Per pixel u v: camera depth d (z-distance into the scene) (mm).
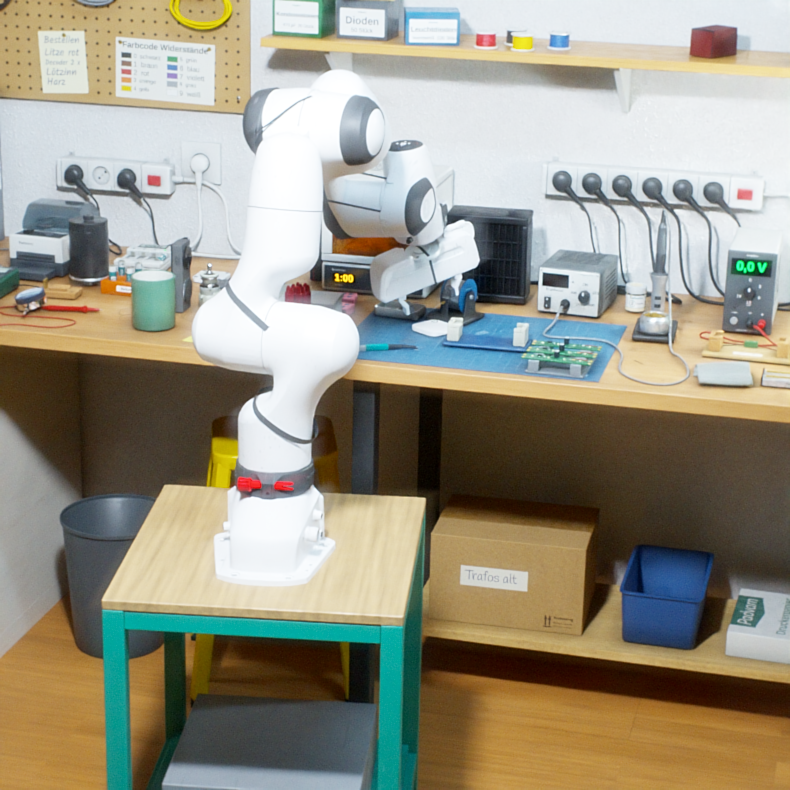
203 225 4020
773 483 3875
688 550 3867
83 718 3694
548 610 3737
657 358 3391
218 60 3883
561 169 3749
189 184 4000
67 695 3781
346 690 3758
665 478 3929
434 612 3791
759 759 3594
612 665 3952
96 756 3556
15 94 4017
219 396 4128
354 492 3447
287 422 2881
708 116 3690
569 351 3332
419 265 3426
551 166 3752
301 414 2886
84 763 3531
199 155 3953
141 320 3476
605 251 3820
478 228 3670
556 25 3712
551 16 3709
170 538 3018
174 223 4035
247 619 2788
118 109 3991
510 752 3600
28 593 4034
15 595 3971
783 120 3657
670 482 3929
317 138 2875
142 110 3978
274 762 3044
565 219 3821
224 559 2921
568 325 3568
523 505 3890
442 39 3594
